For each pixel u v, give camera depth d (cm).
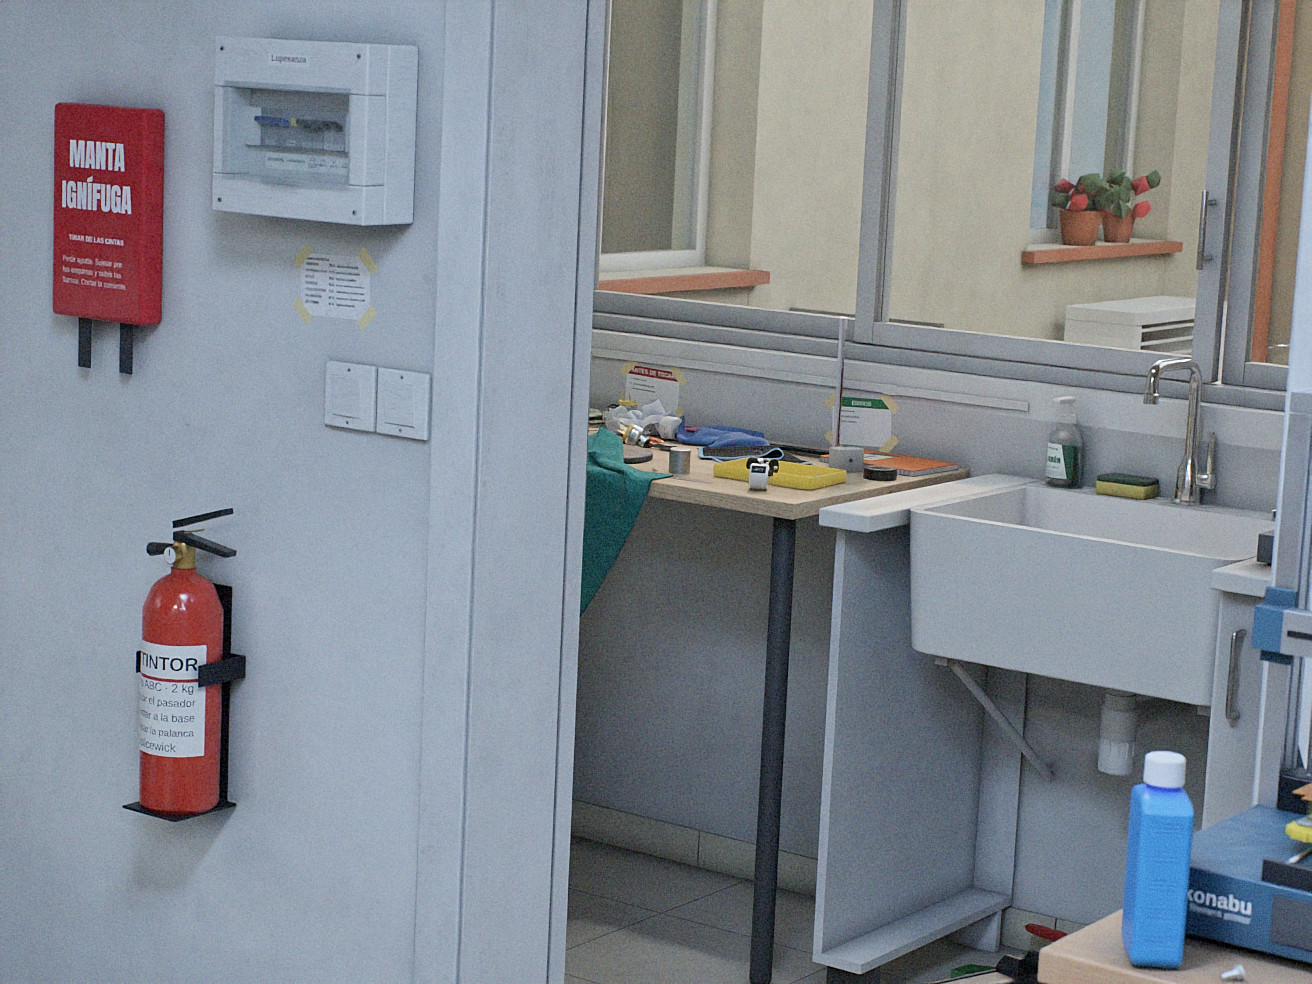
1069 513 489.2
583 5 350.4
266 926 376.2
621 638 562.8
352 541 359.6
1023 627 451.6
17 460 395.9
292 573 366.5
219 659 370.0
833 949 478.8
